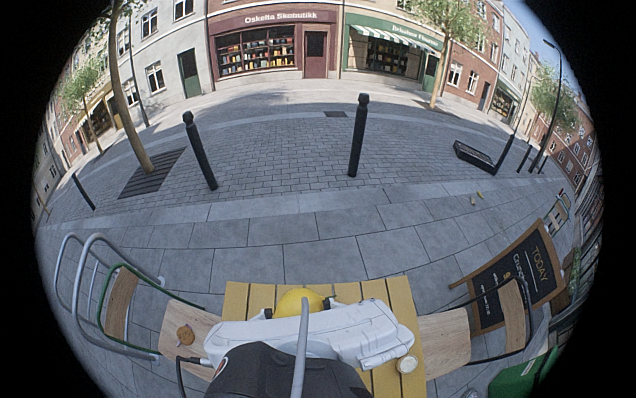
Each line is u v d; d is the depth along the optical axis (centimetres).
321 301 22.9
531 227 51.5
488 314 64.7
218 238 141.2
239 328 15.1
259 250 136.2
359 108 144.6
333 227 153.6
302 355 5.6
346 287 50.8
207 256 128.4
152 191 180.7
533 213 164.2
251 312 44.1
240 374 5.2
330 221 157.9
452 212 166.6
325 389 5.8
